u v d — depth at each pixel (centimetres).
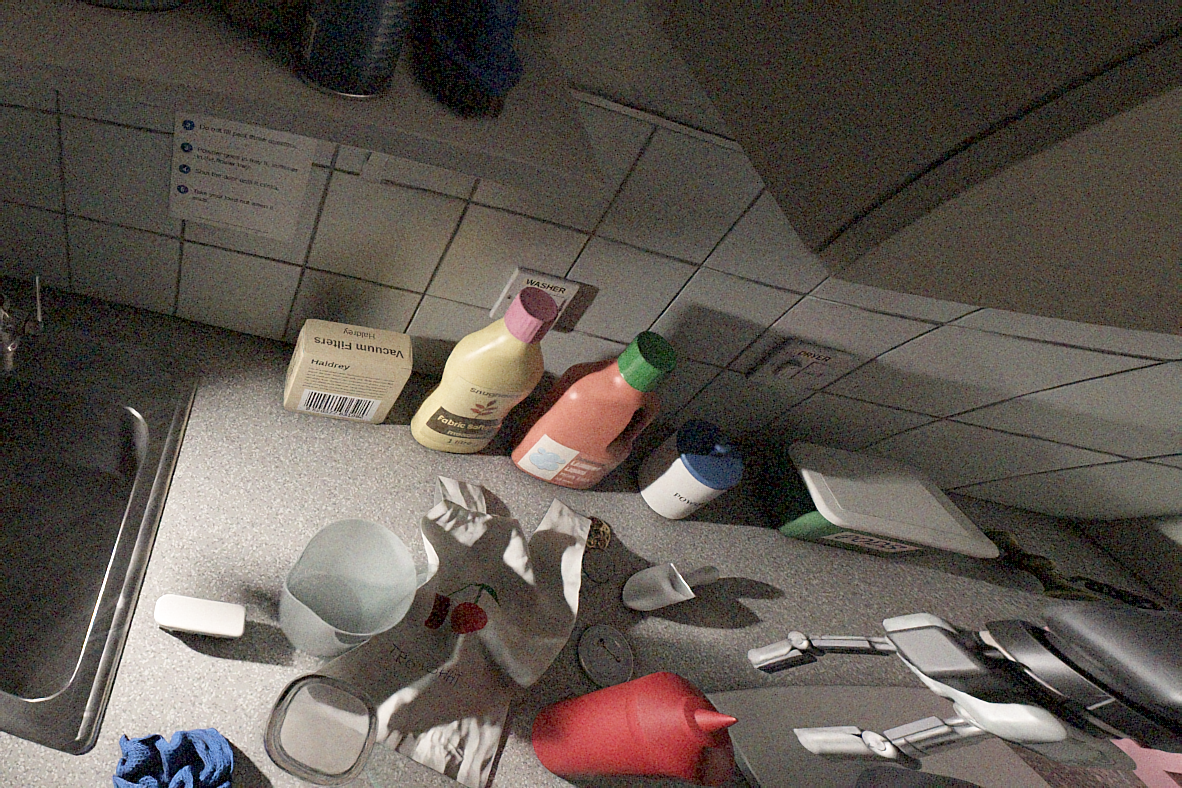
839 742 36.3
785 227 57.5
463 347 71.3
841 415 74.0
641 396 64.6
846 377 69.2
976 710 32.4
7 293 95.7
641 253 65.7
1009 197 23.6
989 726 32.1
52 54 43.7
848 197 27.9
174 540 73.4
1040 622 69.1
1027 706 31.5
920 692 61.4
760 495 77.7
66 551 88.1
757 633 65.4
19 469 95.9
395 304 81.9
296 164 70.4
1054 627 31.4
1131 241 24.1
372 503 77.3
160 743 56.6
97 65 42.9
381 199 71.0
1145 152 21.8
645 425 69.4
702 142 54.3
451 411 76.1
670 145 55.7
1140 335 57.2
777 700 59.5
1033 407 65.9
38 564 86.6
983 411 67.9
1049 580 70.6
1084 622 30.7
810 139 30.8
